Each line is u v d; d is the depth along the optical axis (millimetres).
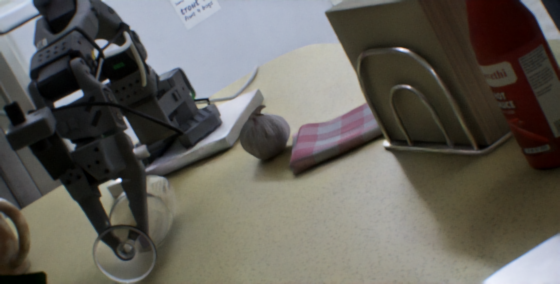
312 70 1428
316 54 1501
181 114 1341
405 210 856
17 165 3061
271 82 1478
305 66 1468
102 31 1214
